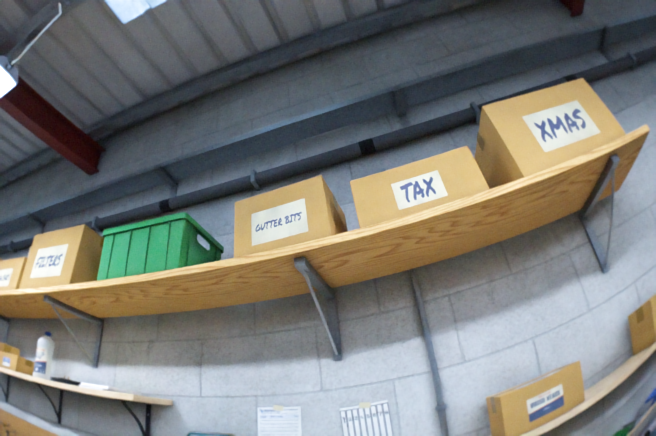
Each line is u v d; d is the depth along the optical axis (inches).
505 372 28.88
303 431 33.76
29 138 94.41
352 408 33.67
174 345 47.77
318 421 34.04
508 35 60.07
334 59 76.63
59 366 51.88
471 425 26.69
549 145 29.96
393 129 57.77
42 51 70.76
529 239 37.08
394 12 65.40
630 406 12.51
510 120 33.81
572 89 32.64
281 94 75.95
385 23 67.34
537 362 27.57
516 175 31.05
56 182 94.39
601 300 27.18
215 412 38.84
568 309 29.25
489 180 39.42
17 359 47.35
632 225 29.46
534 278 33.88
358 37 78.94
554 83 45.96
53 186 93.76
